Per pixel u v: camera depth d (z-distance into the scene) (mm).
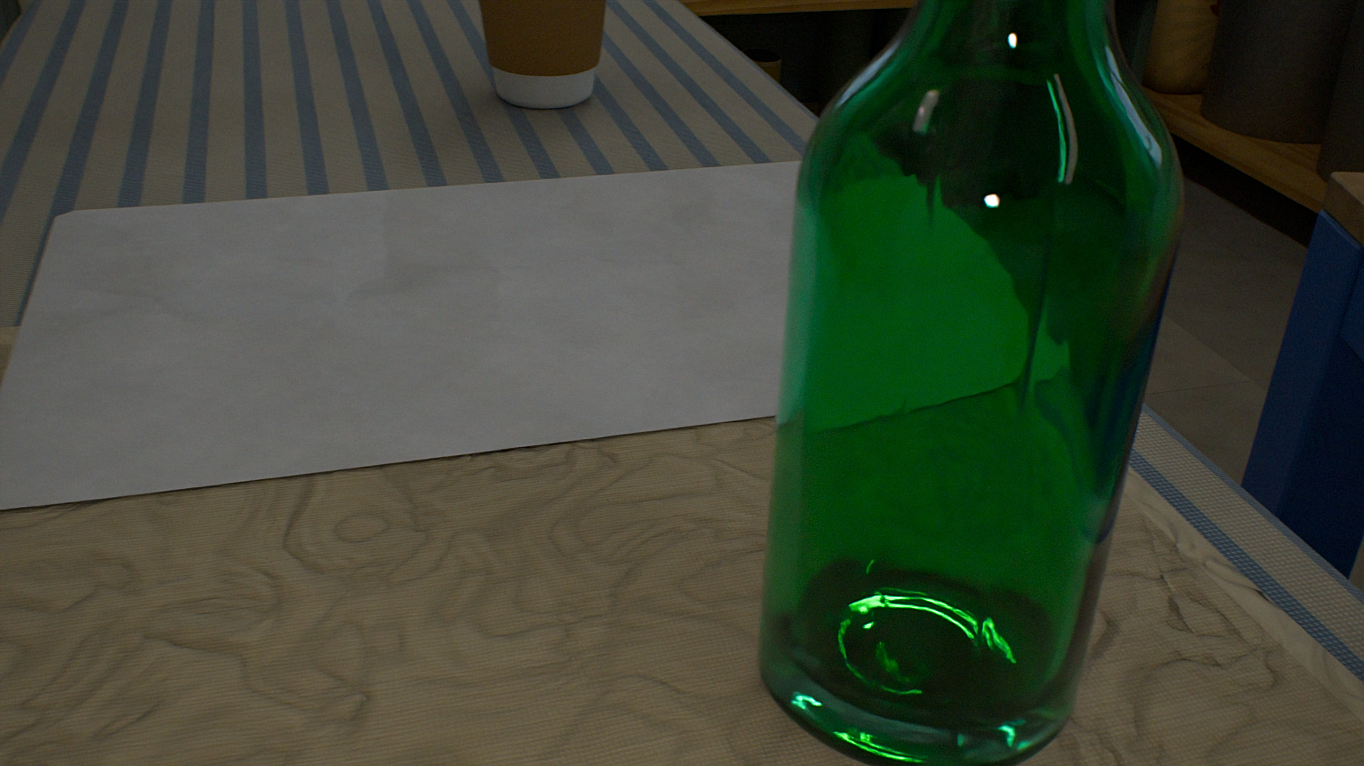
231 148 537
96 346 385
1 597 289
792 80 3036
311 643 280
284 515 319
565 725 261
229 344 389
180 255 444
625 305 420
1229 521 331
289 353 386
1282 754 261
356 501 325
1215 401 2137
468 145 550
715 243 467
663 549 312
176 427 350
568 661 277
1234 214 2845
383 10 733
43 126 551
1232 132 2913
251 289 422
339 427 352
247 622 285
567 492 331
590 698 268
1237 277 2561
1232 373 2221
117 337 391
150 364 378
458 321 407
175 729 257
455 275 436
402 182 511
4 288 421
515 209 488
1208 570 312
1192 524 329
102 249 445
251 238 458
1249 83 2848
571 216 484
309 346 390
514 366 384
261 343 391
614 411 363
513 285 430
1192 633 292
